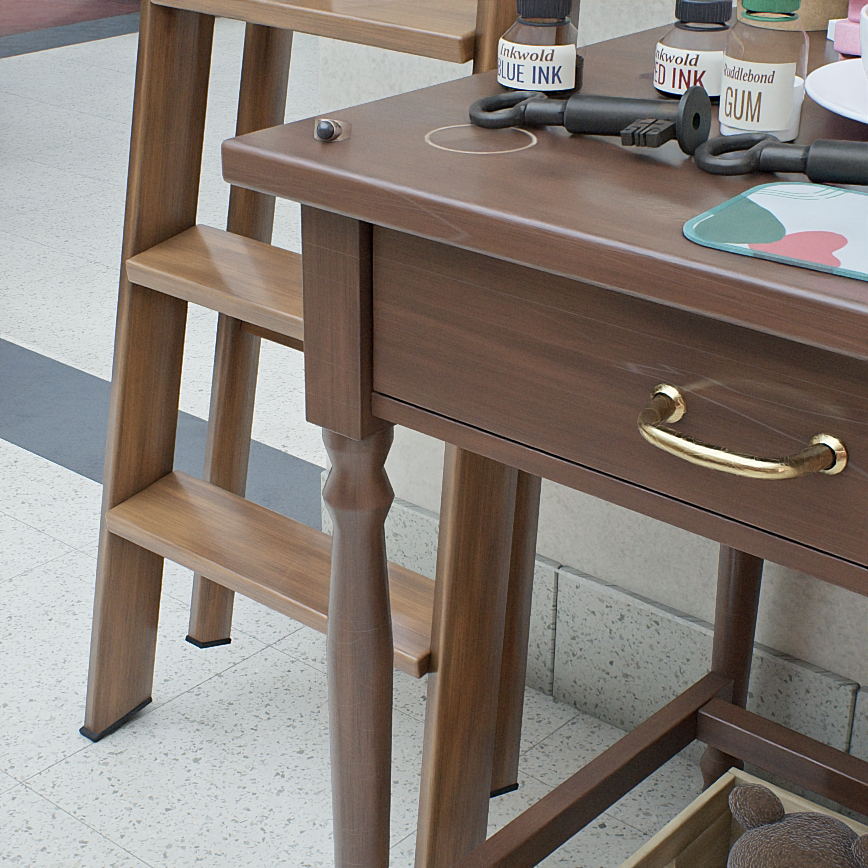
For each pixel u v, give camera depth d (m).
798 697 1.589
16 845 1.576
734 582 1.499
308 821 1.612
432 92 1.073
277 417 2.455
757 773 1.651
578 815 1.383
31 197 3.417
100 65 4.492
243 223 1.606
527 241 0.842
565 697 1.791
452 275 0.936
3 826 1.601
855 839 1.221
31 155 3.697
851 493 0.811
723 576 1.505
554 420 0.920
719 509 0.866
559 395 0.913
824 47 1.206
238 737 1.735
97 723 1.721
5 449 2.349
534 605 1.779
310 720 1.763
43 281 2.968
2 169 3.597
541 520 1.751
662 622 1.670
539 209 0.852
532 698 1.804
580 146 0.960
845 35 1.069
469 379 0.952
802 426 0.818
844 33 1.070
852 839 1.220
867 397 0.790
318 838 1.589
